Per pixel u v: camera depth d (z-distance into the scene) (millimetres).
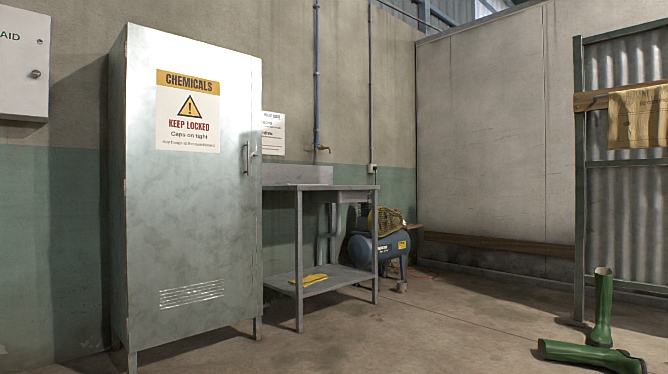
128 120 1378
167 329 1482
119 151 1457
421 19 3885
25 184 1467
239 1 2205
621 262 1877
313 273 2415
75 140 1599
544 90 2714
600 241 1962
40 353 1494
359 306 2355
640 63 1808
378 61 3206
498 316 2134
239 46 2208
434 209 3464
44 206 1515
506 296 2522
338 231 2452
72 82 1588
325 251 2734
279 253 2427
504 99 2943
